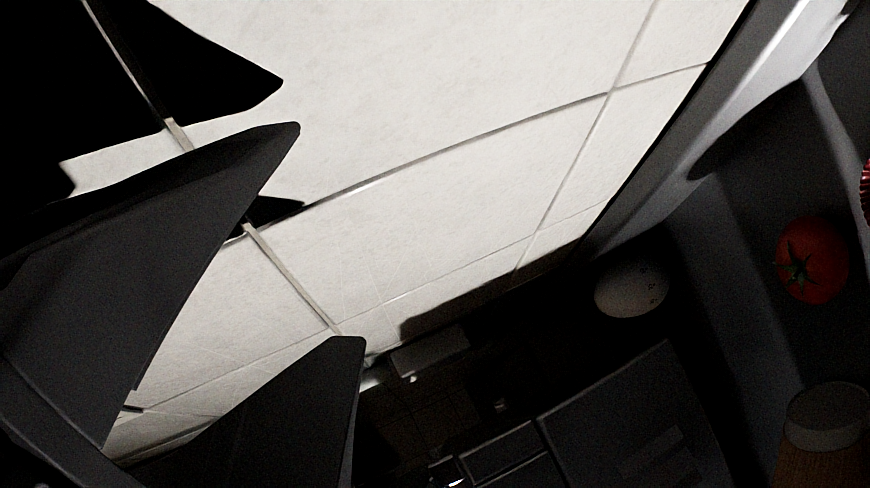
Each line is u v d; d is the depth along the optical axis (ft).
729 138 0.831
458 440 1.883
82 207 0.239
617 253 1.483
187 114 0.297
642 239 1.495
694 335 1.418
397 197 0.587
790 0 0.413
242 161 0.252
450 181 0.617
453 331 1.543
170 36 0.231
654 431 1.350
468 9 0.341
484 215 0.793
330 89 0.357
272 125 0.316
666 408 1.377
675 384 1.405
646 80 0.607
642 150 0.878
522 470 1.304
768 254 0.975
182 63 0.255
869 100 0.535
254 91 0.315
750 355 1.159
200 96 0.290
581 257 1.382
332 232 0.587
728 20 0.519
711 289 1.253
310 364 0.464
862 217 0.651
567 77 0.503
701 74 0.659
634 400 1.385
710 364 1.375
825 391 0.815
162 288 0.173
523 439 1.337
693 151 0.780
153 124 0.285
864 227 0.653
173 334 0.614
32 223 0.213
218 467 0.384
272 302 0.694
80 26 0.181
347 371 0.454
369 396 2.513
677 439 1.327
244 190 0.245
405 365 1.498
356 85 0.368
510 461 1.313
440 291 1.120
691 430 1.351
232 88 0.301
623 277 1.379
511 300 1.754
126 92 0.246
